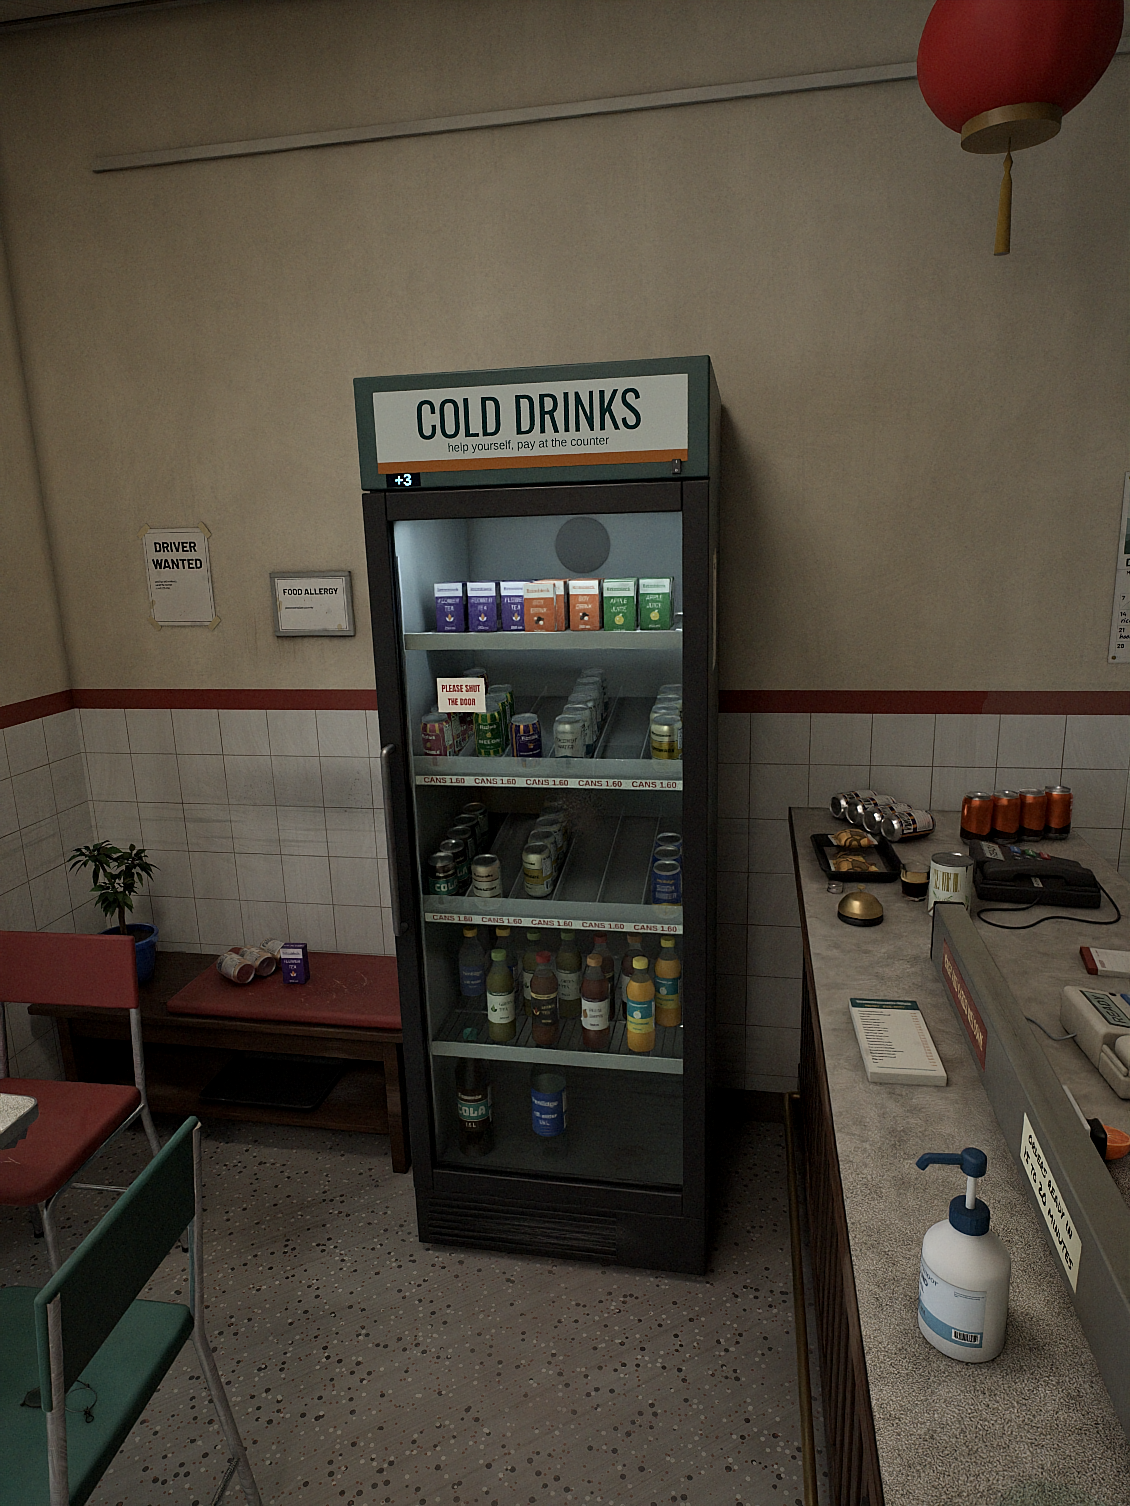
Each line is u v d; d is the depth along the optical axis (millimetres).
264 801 2862
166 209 2510
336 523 2620
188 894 2989
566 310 2380
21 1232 2444
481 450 1847
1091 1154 987
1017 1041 1200
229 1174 2640
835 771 2518
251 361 2561
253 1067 2919
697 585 1829
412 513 1902
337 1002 2579
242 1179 2618
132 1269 1333
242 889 2948
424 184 2375
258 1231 2421
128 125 2478
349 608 2654
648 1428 1862
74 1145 1995
